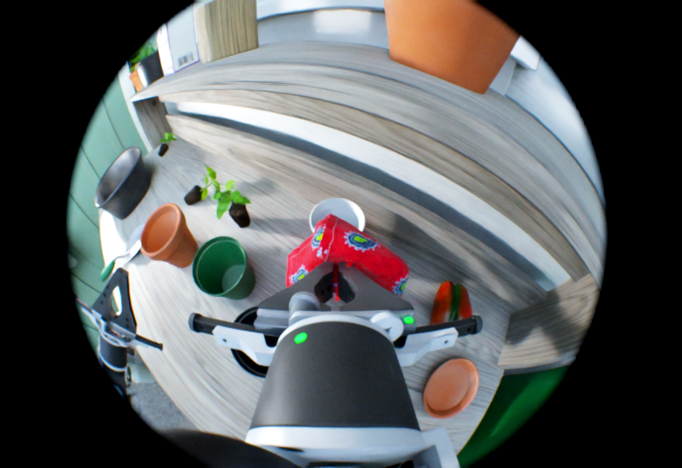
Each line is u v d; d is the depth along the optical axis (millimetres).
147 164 547
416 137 203
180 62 171
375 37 165
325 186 372
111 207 314
